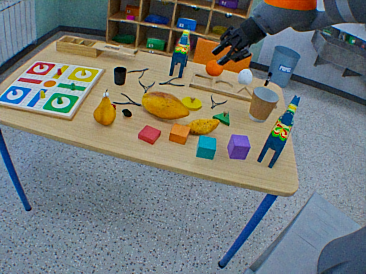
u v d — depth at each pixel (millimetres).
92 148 822
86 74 1083
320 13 674
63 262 1167
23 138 1703
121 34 2861
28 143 1680
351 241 558
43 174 1528
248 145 845
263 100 966
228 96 1149
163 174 1706
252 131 1000
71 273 1135
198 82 1180
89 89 1008
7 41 2027
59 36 2972
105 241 1306
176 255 1321
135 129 903
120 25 2931
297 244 668
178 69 1251
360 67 2328
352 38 2469
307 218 738
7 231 1199
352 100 3031
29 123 836
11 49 2128
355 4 476
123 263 1237
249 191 1715
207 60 1675
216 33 2642
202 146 828
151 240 1362
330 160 2083
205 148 828
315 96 2871
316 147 2176
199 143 836
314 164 2011
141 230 1395
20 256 1122
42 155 1632
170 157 837
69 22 3016
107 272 1184
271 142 820
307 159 2041
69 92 975
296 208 1664
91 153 1726
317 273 601
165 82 1137
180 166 817
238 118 1045
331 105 2801
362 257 492
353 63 2323
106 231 1350
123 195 1539
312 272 606
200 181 1714
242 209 1602
